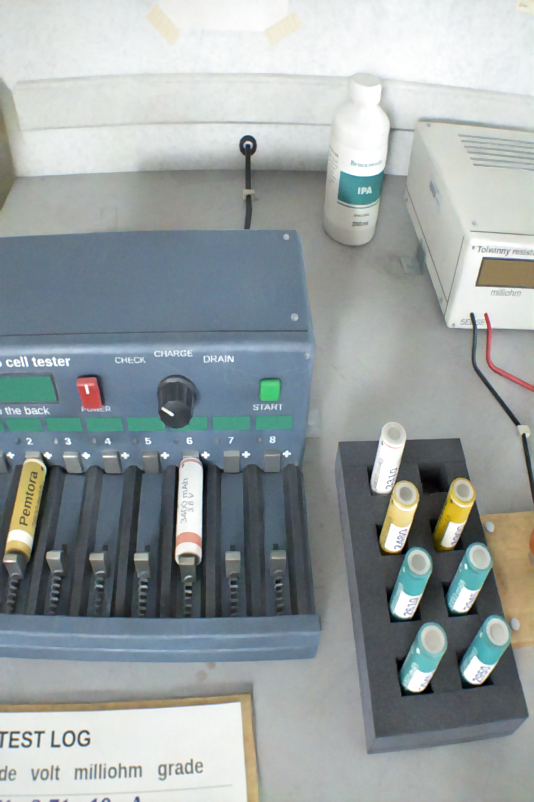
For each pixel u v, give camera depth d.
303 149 0.732
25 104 0.649
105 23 0.618
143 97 0.659
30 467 0.412
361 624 0.370
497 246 0.506
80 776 0.325
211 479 0.431
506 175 0.577
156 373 0.380
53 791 0.318
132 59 0.647
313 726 0.357
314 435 0.494
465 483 0.383
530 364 0.560
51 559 0.369
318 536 0.440
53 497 0.414
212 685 0.370
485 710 0.335
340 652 0.387
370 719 0.338
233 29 0.633
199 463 0.427
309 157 0.739
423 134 0.619
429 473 0.454
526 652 0.388
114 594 0.376
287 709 0.363
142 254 0.422
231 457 0.429
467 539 0.408
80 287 0.398
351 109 0.578
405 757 0.346
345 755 0.346
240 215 0.682
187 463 0.423
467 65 0.669
